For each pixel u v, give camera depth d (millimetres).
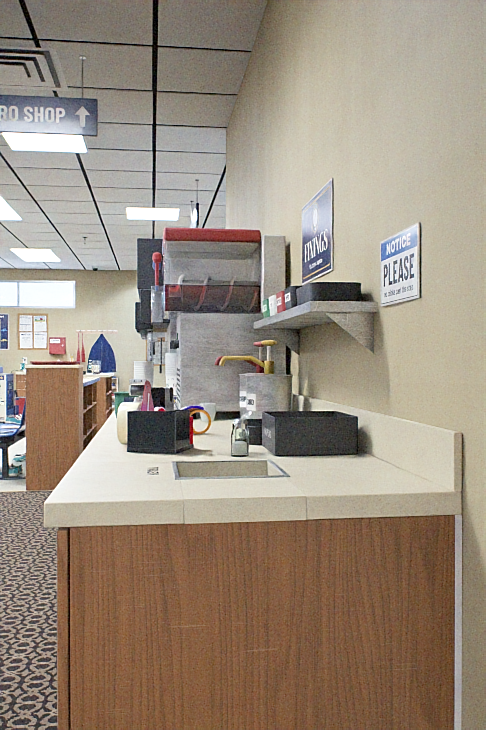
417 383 1372
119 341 12620
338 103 1952
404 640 1155
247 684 1120
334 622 1139
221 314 2591
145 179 6277
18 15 3275
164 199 7058
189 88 4170
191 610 1108
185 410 1695
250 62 3706
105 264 11842
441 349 1257
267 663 1125
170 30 3433
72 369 5884
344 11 1888
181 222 8239
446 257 1235
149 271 3259
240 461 1512
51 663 2499
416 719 1158
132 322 12651
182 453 1649
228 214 4786
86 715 1087
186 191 6724
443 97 1246
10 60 3740
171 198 7014
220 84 4110
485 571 1090
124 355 12632
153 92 4246
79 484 1237
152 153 5488
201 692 1110
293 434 1599
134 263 11727
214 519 1113
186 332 2574
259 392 2203
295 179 2541
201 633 1110
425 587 1160
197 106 4467
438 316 1270
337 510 1140
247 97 3824
